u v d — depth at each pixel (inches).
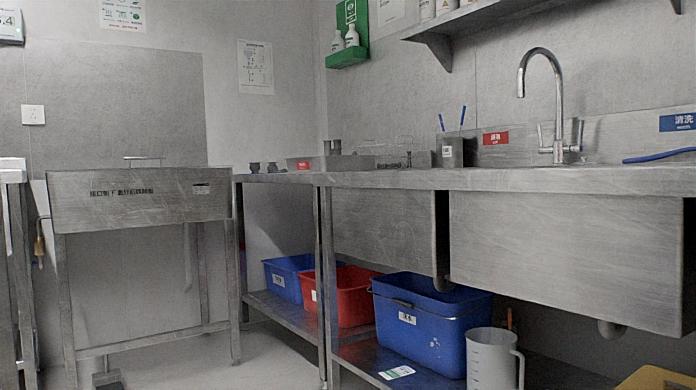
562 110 57.74
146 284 94.15
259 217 106.60
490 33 69.36
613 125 54.43
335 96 106.83
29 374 67.73
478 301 57.98
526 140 64.46
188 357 87.01
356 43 95.06
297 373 78.65
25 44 81.50
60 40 84.31
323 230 67.11
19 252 66.51
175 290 97.27
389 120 90.91
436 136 79.15
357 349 68.31
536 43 63.08
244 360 84.82
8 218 65.14
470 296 63.40
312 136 113.03
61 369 83.17
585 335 60.10
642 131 51.80
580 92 58.40
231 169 80.26
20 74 81.31
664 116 49.80
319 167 70.99
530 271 39.36
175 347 92.26
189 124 97.27
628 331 55.48
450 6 68.47
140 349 91.75
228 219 80.57
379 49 92.03
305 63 111.18
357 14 96.89
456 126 76.36
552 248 37.48
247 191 104.81
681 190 28.08
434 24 67.55
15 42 79.62
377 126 94.28
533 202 38.68
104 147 88.94
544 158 62.31
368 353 66.69
